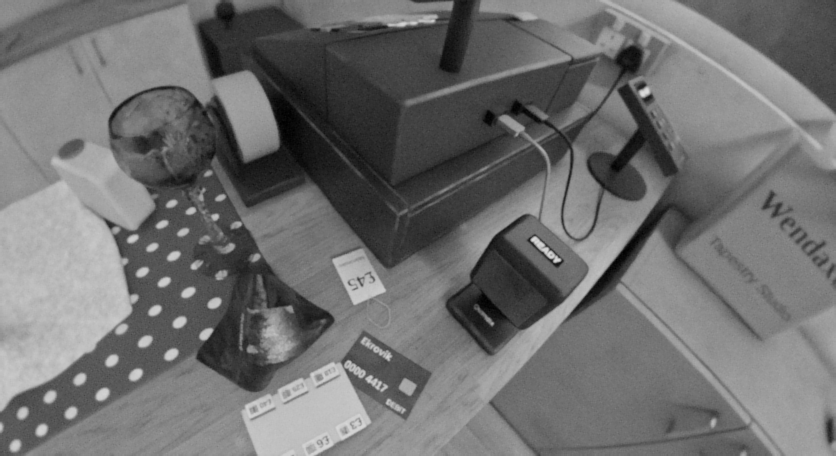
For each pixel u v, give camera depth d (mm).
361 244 394
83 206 333
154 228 363
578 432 742
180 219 377
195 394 266
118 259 323
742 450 365
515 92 324
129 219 330
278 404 274
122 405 245
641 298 475
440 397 300
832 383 404
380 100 249
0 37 743
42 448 198
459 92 261
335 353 312
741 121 467
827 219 307
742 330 461
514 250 252
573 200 501
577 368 644
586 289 400
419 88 244
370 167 318
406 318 345
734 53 445
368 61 262
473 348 335
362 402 288
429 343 332
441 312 355
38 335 253
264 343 260
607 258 437
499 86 295
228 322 304
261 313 260
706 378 403
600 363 582
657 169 608
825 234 315
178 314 308
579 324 585
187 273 337
